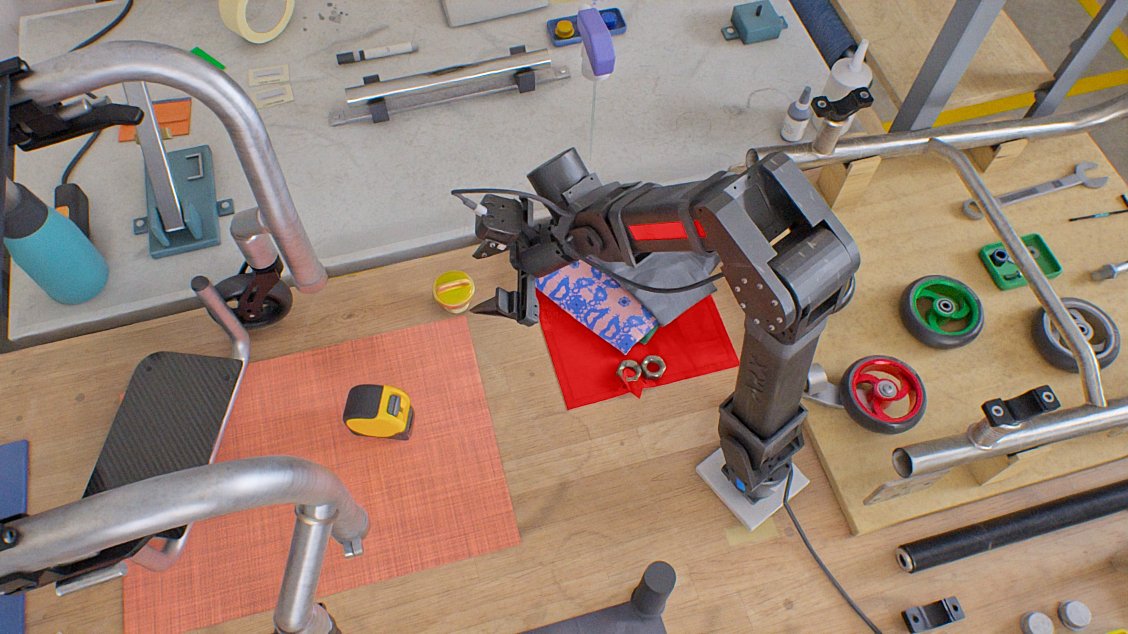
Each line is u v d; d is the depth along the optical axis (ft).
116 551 1.750
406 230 3.777
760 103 4.138
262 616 2.982
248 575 3.045
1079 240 3.678
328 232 3.772
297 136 4.039
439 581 3.040
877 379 3.252
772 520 3.145
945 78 3.731
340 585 3.028
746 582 3.038
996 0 3.370
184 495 1.616
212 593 3.015
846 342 3.438
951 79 3.749
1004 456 2.957
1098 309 3.409
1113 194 3.798
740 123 4.077
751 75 4.228
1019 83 4.115
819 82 4.205
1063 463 3.191
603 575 3.050
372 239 3.753
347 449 3.275
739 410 2.757
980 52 4.215
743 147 4.005
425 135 4.042
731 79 4.215
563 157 2.964
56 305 3.592
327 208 3.835
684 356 3.469
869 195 3.796
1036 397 2.605
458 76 4.015
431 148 4.003
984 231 3.701
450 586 3.031
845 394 3.209
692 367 3.445
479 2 4.378
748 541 3.108
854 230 3.704
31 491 3.201
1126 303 3.526
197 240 3.688
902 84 4.112
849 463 3.191
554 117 4.096
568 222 2.936
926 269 3.607
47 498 3.188
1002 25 4.307
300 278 2.882
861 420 3.167
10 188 3.087
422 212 3.824
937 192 3.804
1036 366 3.386
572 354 3.474
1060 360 3.324
